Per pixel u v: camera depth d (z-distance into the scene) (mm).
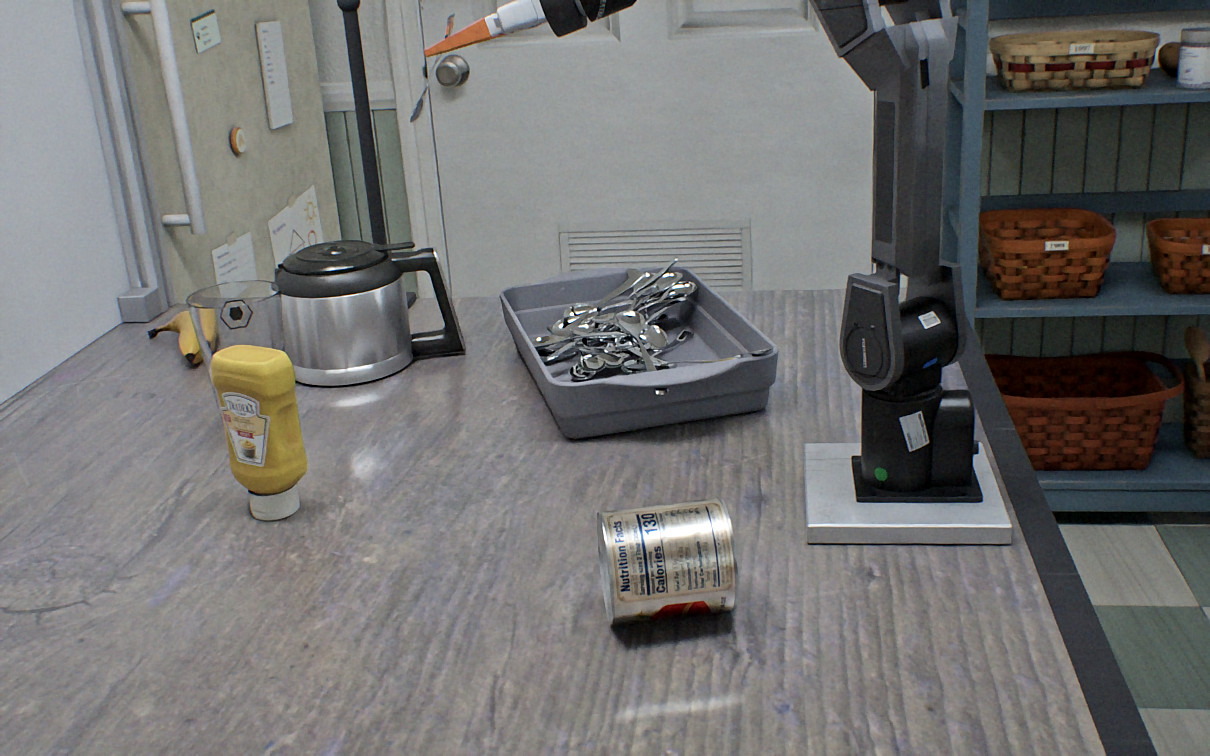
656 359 1357
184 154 1810
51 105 1501
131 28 1773
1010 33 2504
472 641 893
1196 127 2524
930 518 985
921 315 984
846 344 1000
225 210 2061
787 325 1485
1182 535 2494
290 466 1068
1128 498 2501
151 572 1016
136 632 932
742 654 858
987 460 1076
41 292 1476
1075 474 2525
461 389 1355
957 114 2524
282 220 2288
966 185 2314
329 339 1361
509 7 1165
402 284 1408
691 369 1187
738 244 2724
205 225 1860
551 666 858
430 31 2649
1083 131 2554
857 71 930
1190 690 2031
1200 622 2208
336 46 2686
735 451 1165
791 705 802
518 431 1239
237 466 1083
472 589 961
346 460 1199
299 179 2372
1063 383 2689
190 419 1321
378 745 789
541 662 864
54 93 1508
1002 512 987
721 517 878
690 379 1166
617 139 2681
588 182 2723
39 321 1471
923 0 941
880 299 954
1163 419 2750
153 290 1663
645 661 857
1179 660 2108
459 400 1325
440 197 2783
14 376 1422
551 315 1489
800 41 2561
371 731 803
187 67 1936
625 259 2769
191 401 1370
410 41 2651
